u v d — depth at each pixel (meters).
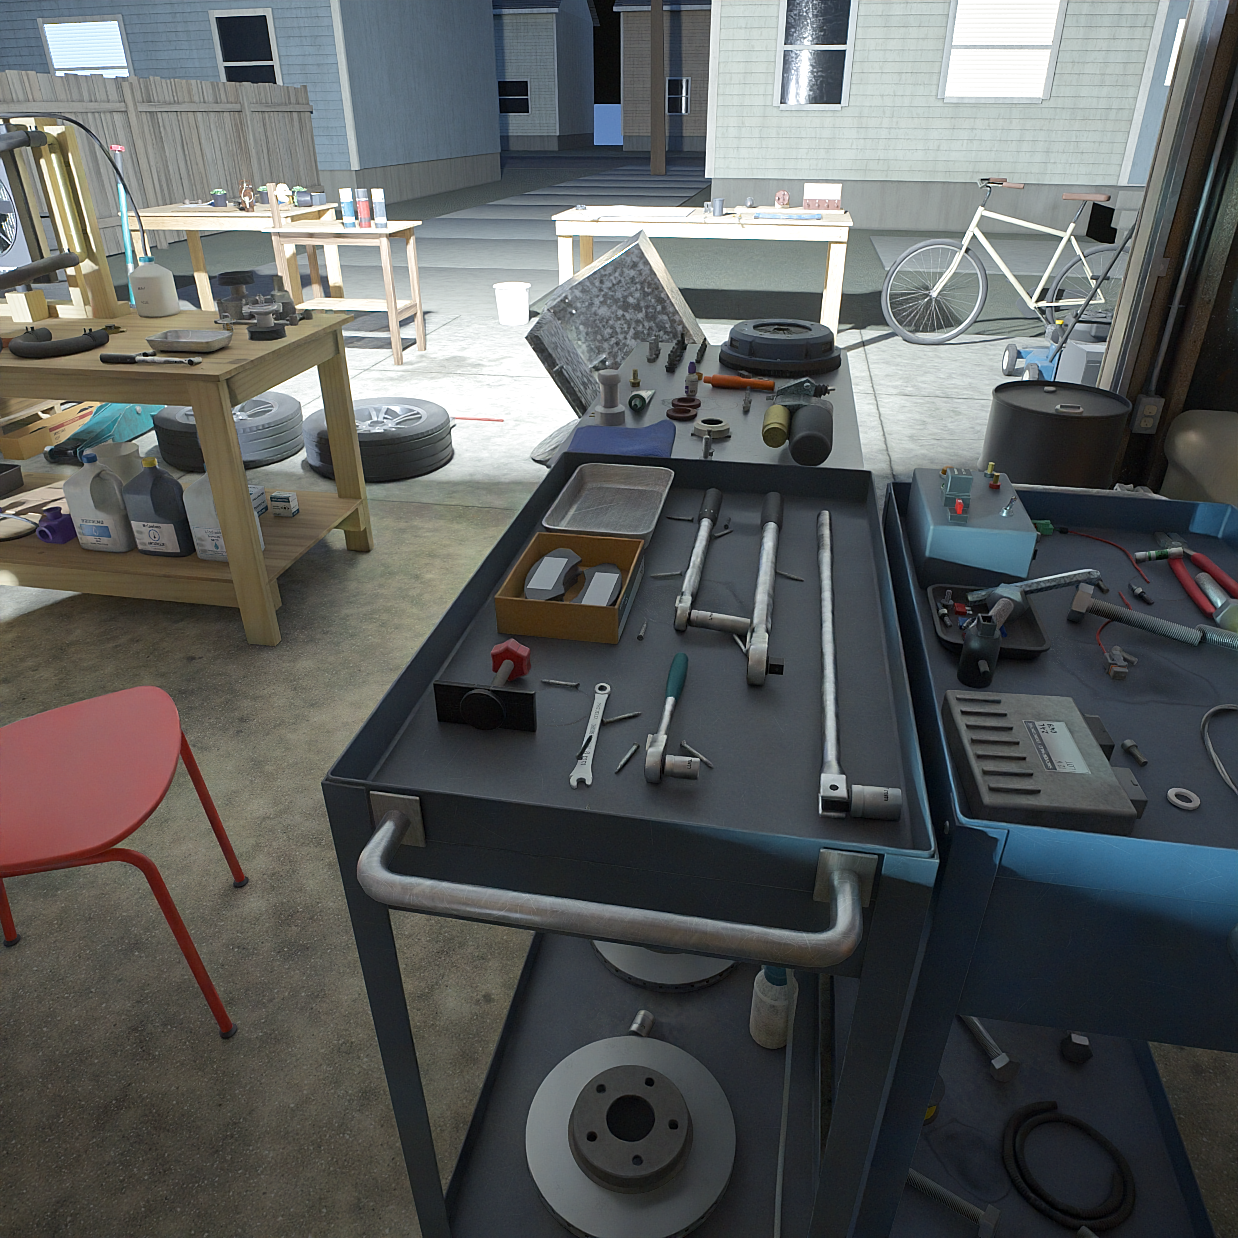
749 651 0.878
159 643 2.603
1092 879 0.653
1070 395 2.563
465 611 0.977
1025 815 0.689
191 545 2.652
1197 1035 0.715
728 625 0.966
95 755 1.418
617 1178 1.115
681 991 1.405
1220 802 0.737
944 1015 0.748
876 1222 0.915
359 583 2.936
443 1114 1.372
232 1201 1.257
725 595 1.057
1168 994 0.700
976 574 1.045
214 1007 1.451
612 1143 1.148
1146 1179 1.147
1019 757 0.732
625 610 0.990
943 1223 1.104
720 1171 1.143
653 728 0.829
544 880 0.707
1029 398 2.534
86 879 1.795
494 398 4.840
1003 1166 1.165
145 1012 1.527
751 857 0.650
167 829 1.923
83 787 1.349
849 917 0.594
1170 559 1.119
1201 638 0.958
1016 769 0.717
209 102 11.453
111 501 2.663
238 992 1.564
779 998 1.267
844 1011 1.374
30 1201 1.252
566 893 0.710
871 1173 0.875
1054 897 0.673
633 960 1.434
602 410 1.588
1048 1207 1.110
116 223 10.023
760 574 1.047
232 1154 1.315
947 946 0.709
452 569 3.025
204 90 11.332
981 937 0.706
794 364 1.873
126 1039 1.481
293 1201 1.258
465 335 6.226
